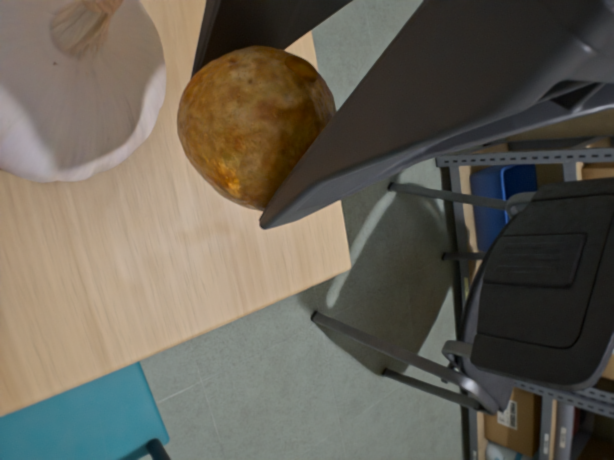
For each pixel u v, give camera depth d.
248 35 0.114
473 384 0.934
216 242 0.262
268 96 0.094
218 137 0.095
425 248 1.567
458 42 0.055
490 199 1.187
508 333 0.786
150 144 0.234
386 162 0.102
